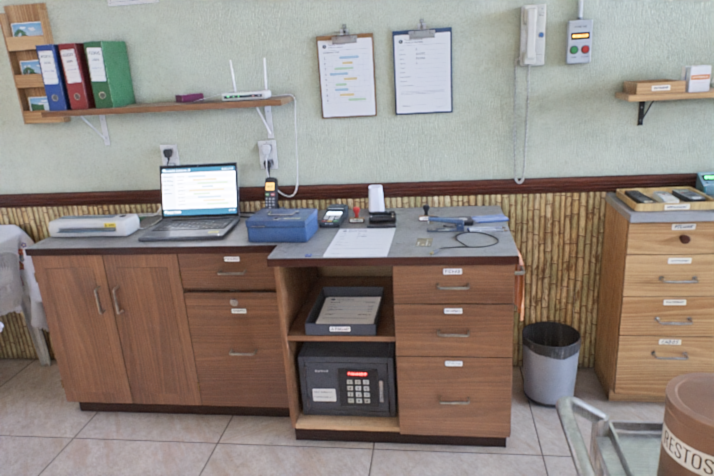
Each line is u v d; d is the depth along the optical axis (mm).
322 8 2217
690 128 2176
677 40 2089
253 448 2149
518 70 2193
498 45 2175
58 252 2150
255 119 2389
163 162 2495
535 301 2470
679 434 694
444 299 1859
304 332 2026
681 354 2126
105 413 2427
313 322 2091
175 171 2347
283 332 2000
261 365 2195
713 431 657
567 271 2410
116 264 2142
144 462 2111
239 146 2435
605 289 2303
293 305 2106
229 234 2179
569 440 750
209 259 2083
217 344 2192
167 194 2354
